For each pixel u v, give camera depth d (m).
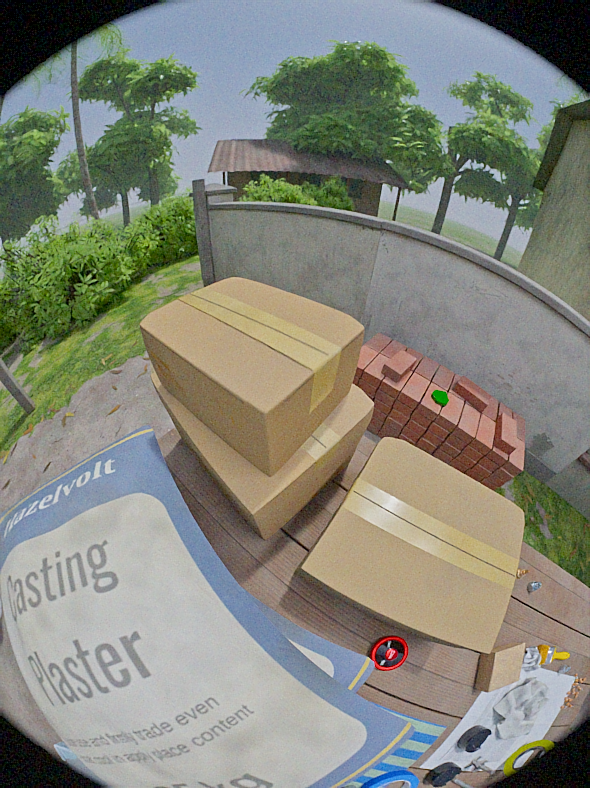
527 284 0.763
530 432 1.147
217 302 0.291
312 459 0.288
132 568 0.173
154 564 0.186
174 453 0.496
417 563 0.240
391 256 1.206
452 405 1.097
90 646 0.090
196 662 0.123
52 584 0.120
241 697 0.107
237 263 2.044
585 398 0.765
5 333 1.999
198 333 0.245
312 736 0.082
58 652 0.069
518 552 0.229
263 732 0.079
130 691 0.072
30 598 0.094
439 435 1.121
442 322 1.245
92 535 0.182
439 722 0.131
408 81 3.409
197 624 0.153
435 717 0.143
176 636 0.137
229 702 0.099
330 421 0.327
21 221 4.337
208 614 0.166
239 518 0.419
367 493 0.302
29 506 0.198
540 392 0.993
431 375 1.237
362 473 0.321
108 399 1.520
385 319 1.499
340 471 0.486
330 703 0.119
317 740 0.078
